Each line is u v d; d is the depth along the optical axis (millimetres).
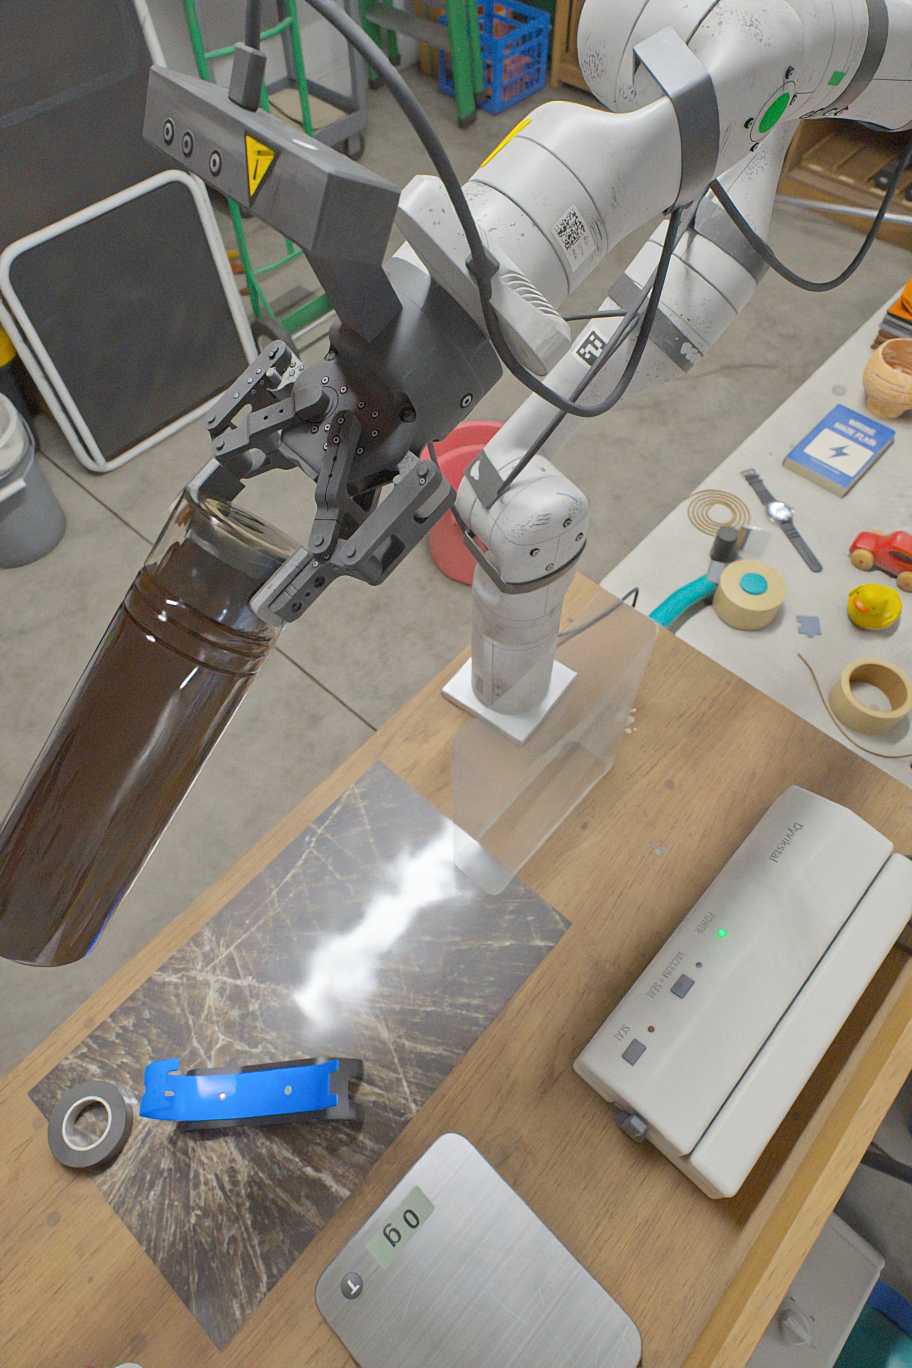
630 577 1287
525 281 339
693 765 940
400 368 370
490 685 919
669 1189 723
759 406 2588
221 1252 700
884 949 762
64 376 2187
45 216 1986
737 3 359
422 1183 712
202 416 2579
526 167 368
